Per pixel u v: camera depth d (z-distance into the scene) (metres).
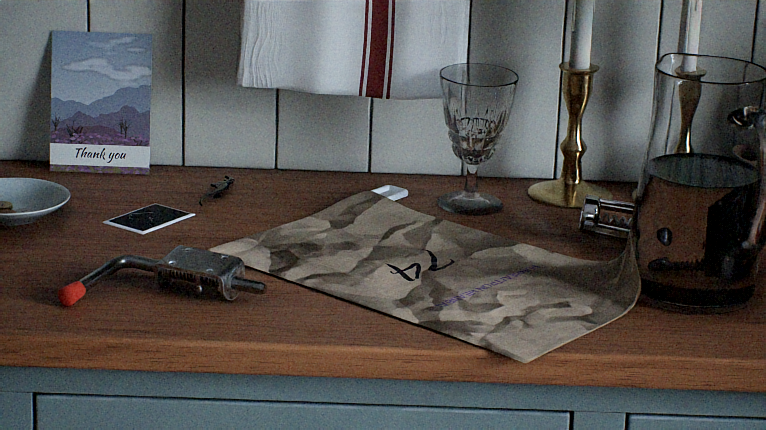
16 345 1.580
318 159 2.038
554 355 1.583
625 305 1.681
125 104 2.001
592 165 2.039
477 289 1.714
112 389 1.625
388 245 1.819
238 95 2.015
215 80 2.010
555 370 1.586
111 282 1.702
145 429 1.637
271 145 2.033
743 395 1.626
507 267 1.773
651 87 2.012
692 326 1.652
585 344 1.604
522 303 1.686
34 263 1.741
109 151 2.006
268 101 2.017
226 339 1.585
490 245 1.831
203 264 1.668
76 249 1.781
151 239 1.815
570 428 1.651
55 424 1.635
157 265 1.675
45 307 1.638
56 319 1.613
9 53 2.001
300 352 1.581
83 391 1.625
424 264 1.772
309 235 1.838
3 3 1.984
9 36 1.995
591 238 1.865
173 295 1.677
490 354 1.582
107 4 1.984
